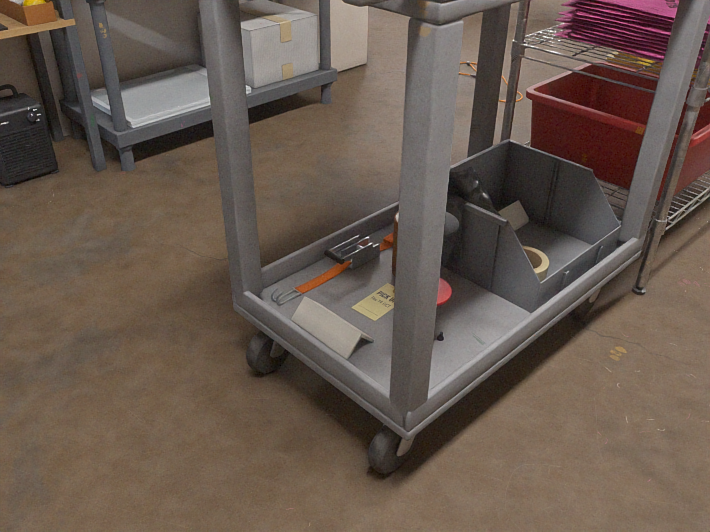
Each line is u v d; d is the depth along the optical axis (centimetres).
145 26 238.9
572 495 114.7
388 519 110.6
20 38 212.0
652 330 150.8
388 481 116.7
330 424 127.3
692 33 120.6
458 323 127.4
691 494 115.1
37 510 111.4
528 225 156.4
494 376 138.3
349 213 192.4
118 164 217.0
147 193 201.2
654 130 132.4
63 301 157.7
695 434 126.0
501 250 129.3
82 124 220.4
